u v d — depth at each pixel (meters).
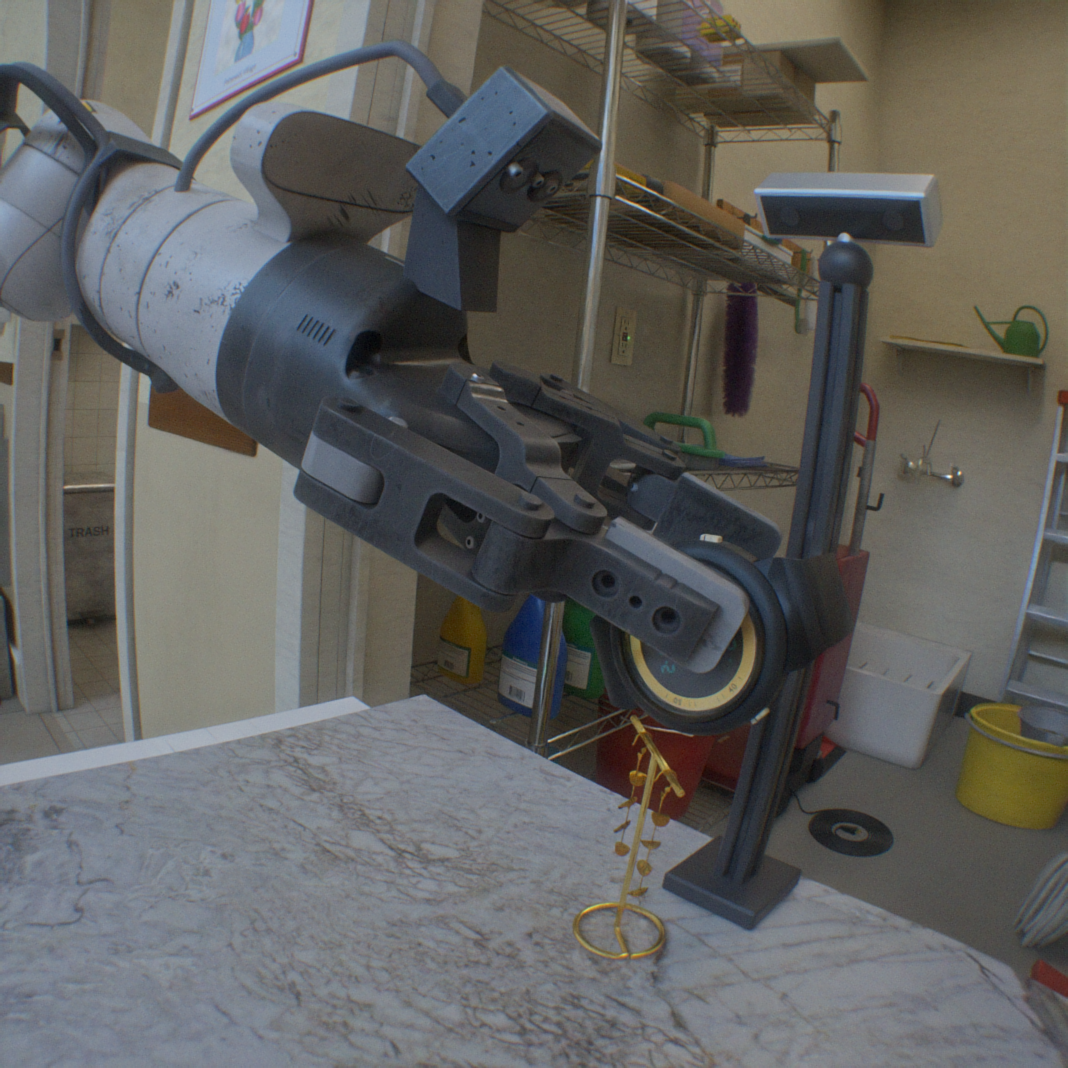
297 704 0.728
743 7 1.679
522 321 1.322
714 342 1.814
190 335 0.227
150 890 0.328
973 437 2.443
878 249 2.624
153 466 0.981
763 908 0.357
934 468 2.557
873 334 2.680
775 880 0.382
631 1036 0.277
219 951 0.297
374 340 0.216
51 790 0.391
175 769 0.450
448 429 0.200
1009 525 2.365
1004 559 2.383
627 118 1.421
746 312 1.738
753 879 0.383
